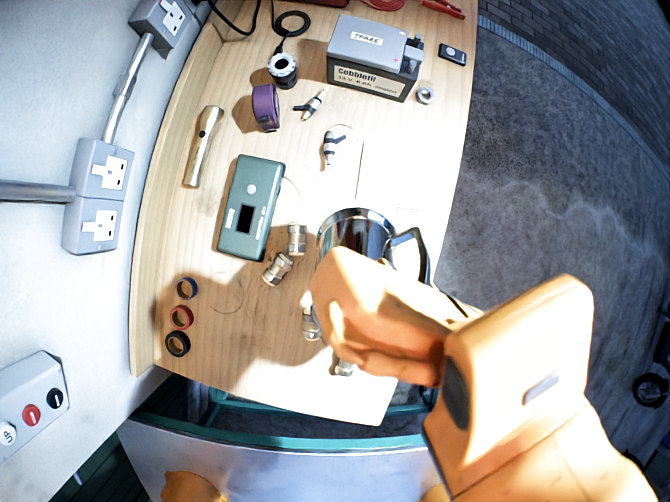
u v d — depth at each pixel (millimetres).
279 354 488
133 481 605
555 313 72
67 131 199
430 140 456
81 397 277
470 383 74
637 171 1270
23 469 105
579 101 1213
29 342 180
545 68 1190
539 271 1315
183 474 466
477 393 73
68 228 232
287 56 374
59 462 186
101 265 328
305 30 425
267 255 470
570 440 62
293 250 436
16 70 90
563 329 72
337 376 495
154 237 428
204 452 469
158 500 494
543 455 63
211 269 470
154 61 302
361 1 409
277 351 488
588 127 1233
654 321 1425
